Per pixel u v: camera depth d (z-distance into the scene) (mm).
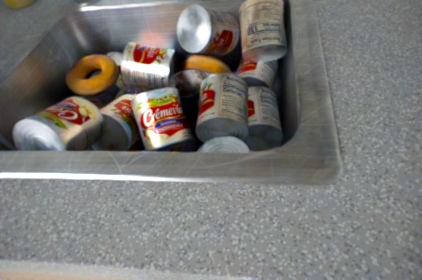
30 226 311
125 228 293
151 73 552
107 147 499
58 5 656
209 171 318
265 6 513
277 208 284
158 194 313
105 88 589
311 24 471
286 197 290
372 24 453
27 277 537
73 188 334
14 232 309
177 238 279
